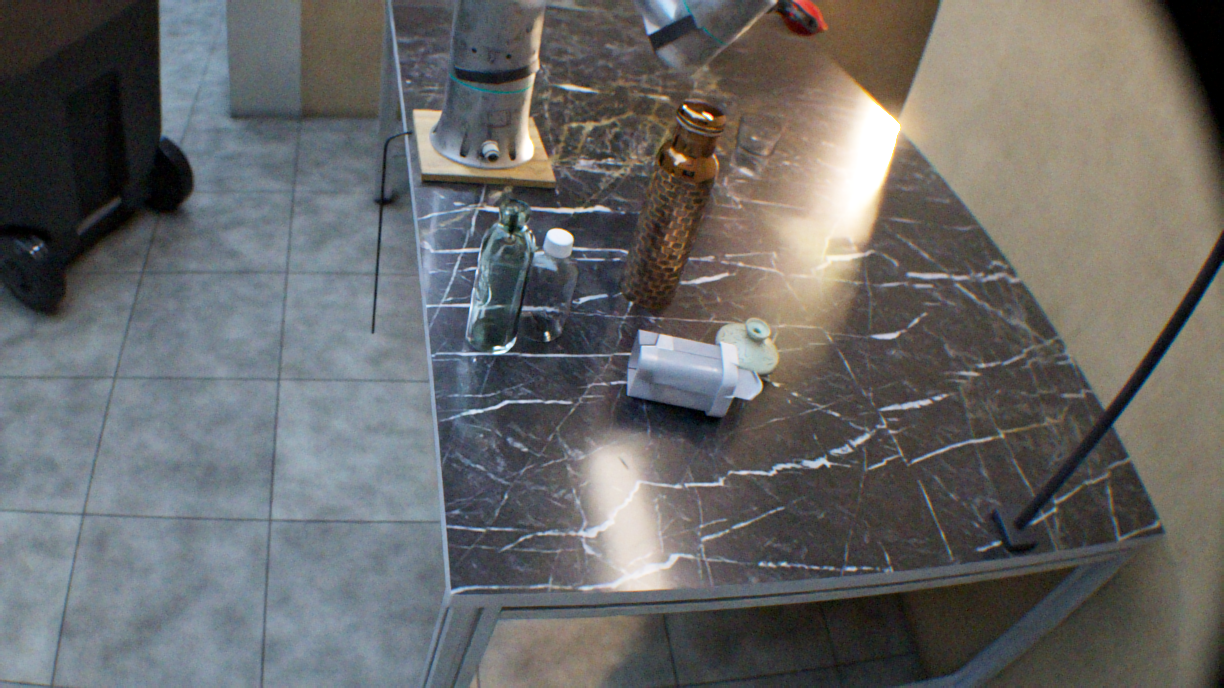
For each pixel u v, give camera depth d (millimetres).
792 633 1522
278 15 2496
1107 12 787
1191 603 696
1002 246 1220
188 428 1846
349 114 2800
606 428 846
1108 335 934
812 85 1547
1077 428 875
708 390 829
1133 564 850
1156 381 816
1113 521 760
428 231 1060
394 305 2140
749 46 1658
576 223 1090
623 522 767
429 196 1115
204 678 1454
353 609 1563
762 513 776
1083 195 963
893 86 2535
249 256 2259
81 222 2129
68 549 1622
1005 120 1152
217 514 1697
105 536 1648
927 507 781
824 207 1184
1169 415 784
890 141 1408
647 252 924
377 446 1830
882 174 1297
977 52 1194
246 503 1718
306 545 1656
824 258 1084
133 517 1683
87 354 1992
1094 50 850
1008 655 1054
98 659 1465
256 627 1530
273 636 1519
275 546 1652
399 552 1651
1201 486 702
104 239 2304
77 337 2032
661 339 852
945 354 960
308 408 1897
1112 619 884
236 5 2461
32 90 1650
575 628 1542
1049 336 1015
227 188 2484
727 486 798
